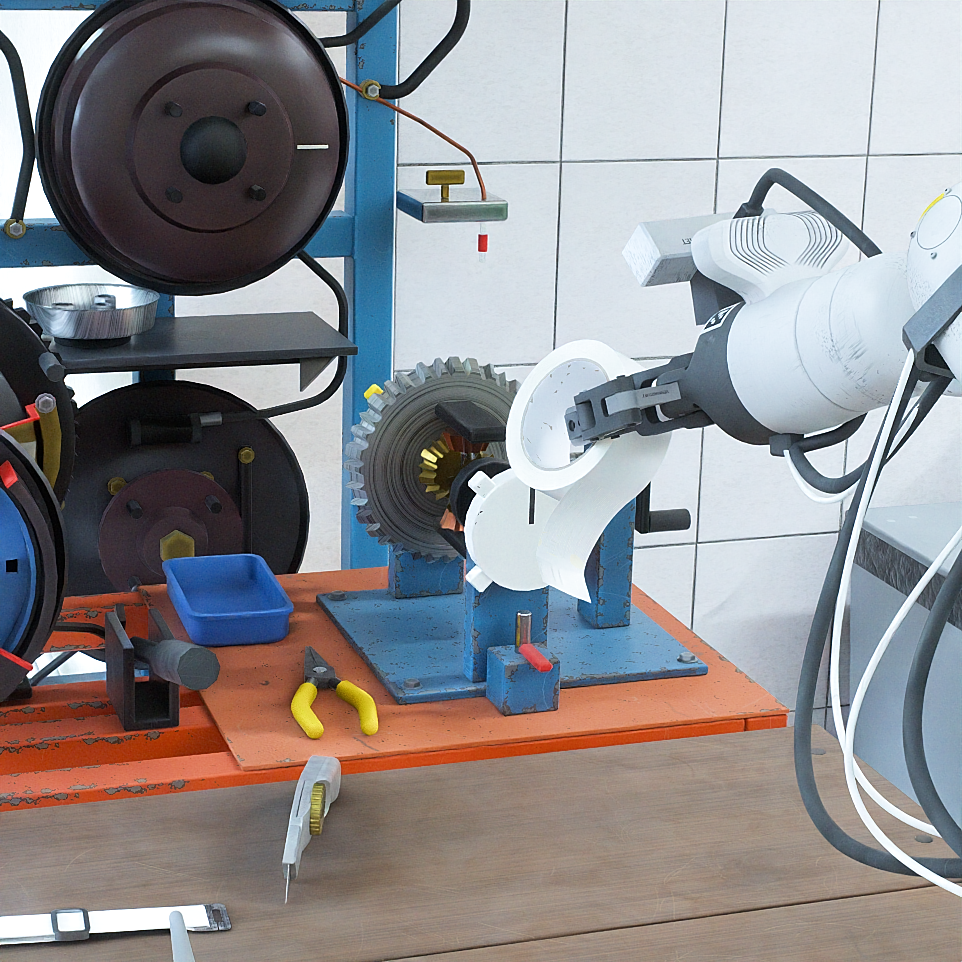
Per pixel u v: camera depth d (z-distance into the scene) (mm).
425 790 1496
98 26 1962
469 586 1657
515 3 2527
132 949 1271
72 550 2107
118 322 1921
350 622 1792
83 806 1457
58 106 1949
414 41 2501
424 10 2495
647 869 1389
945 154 2757
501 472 1683
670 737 1631
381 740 1578
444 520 1744
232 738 1574
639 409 1146
